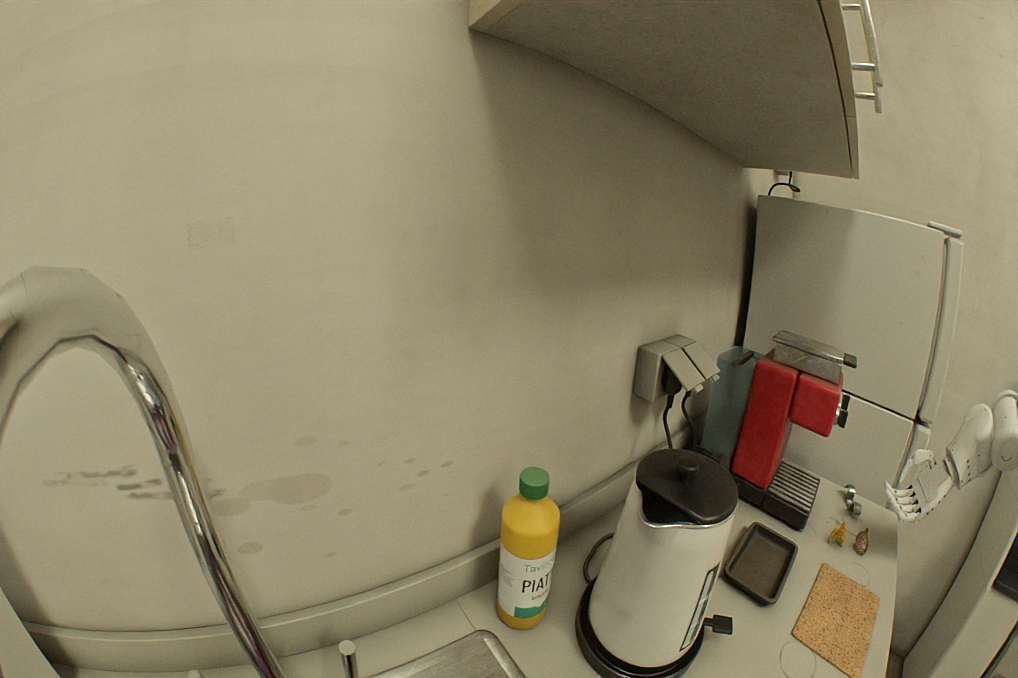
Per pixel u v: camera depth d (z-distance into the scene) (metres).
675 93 0.402
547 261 0.418
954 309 0.279
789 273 0.676
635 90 0.425
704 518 0.267
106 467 0.190
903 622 0.497
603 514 0.589
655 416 0.645
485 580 0.458
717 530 0.267
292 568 0.316
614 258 0.484
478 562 0.441
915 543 0.558
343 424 0.324
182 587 0.243
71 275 0.054
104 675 0.150
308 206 0.270
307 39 0.233
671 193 0.539
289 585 0.316
